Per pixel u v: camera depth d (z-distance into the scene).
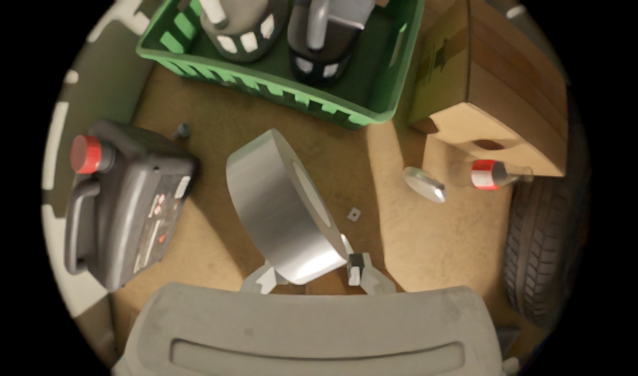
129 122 0.399
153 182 0.265
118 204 0.226
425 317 0.102
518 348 0.570
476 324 0.091
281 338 0.094
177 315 0.098
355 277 0.155
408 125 0.443
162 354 0.074
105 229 0.225
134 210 0.245
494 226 0.490
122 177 0.223
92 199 0.220
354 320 0.104
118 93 0.326
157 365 0.066
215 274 0.447
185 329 0.091
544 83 0.263
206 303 0.108
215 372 0.076
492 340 0.079
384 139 0.450
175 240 0.435
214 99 0.418
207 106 0.418
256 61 0.414
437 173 0.465
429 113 0.357
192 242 0.438
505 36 0.252
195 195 0.431
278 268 0.126
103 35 0.209
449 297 0.111
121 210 0.230
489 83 0.256
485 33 0.247
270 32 0.359
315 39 0.258
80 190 0.184
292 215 0.117
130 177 0.227
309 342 0.093
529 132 0.268
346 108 0.287
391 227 0.466
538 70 0.260
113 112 0.334
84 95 0.234
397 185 0.460
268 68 0.417
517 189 0.454
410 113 0.441
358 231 0.461
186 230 0.435
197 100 0.415
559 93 0.269
